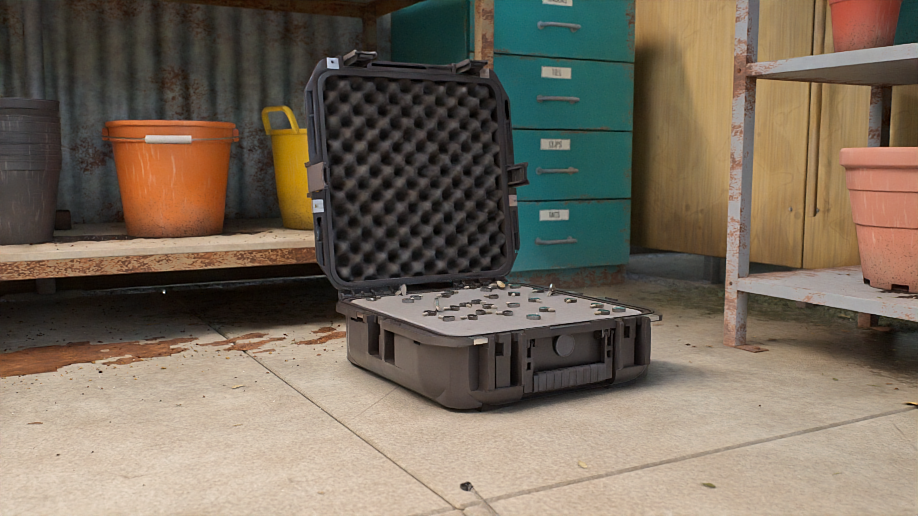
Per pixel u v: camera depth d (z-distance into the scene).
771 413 1.286
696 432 1.196
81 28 2.391
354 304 1.534
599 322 1.370
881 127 1.888
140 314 2.086
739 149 1.699
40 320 2.006
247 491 0.980
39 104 1.743
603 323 1.375
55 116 1.803
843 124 2.065
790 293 1.611
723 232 2.419
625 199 2.575
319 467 1.057
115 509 0.929
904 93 1.925
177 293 2.411
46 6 2.348
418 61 2.532
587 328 1.359
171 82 2.518
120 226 2.224
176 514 0.916
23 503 0.944
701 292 2.442
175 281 2.570
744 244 1.722
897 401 1.352
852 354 1.677
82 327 1.924
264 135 2.665
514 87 2.349
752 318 2.055
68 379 1.473
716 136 2.423
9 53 2.315
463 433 1.189
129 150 1.875
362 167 1.655
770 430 1.206
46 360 1.602
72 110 2.400
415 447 1.131
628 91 2.538
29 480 1.012
